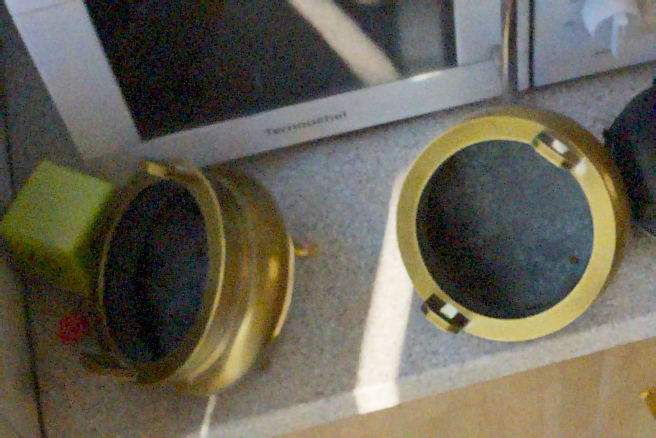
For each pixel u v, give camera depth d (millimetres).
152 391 932
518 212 958
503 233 963
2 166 998
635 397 1189
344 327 959
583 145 897
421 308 889
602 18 954
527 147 945
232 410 927
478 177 957
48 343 946
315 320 961
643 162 939
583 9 970
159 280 957
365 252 987
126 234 917
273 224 863
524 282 968
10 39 1071
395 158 1026
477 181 958
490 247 968
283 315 865
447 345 954
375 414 1073
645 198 943
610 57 1035
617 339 987
